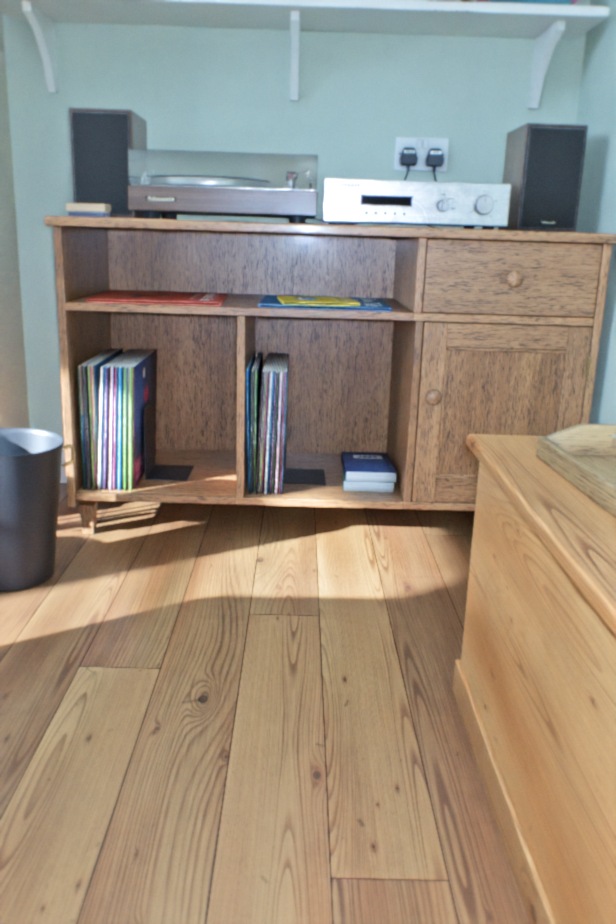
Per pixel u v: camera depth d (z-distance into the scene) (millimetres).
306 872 981
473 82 2153
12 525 1650
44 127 2178
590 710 770
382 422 2391
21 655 1456
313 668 1443
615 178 1895
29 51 2127
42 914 909
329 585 1787
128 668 1423
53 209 2237
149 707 1310
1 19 2093
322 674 1424
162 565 1866
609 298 1911
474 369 1912
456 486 1983
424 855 1014
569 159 1913
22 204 2233
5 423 2203
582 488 981
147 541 2007
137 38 2119
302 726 1272
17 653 1462
